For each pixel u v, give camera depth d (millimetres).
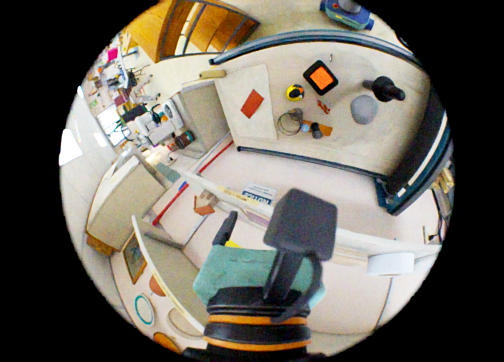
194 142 1004
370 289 166
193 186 524
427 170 123
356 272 241
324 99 360
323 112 399
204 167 797
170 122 740
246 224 490
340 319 130
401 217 291
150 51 300
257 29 622
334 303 189
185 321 100
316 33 194
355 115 321
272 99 467
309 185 579
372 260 169
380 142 327
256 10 431
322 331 116
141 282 260
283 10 378
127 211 472
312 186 570
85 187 411
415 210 261
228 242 438
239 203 314
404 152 265
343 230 185
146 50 291
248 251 79
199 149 1054
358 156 435
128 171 470
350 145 426
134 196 521
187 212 584
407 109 167
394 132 260
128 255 358
